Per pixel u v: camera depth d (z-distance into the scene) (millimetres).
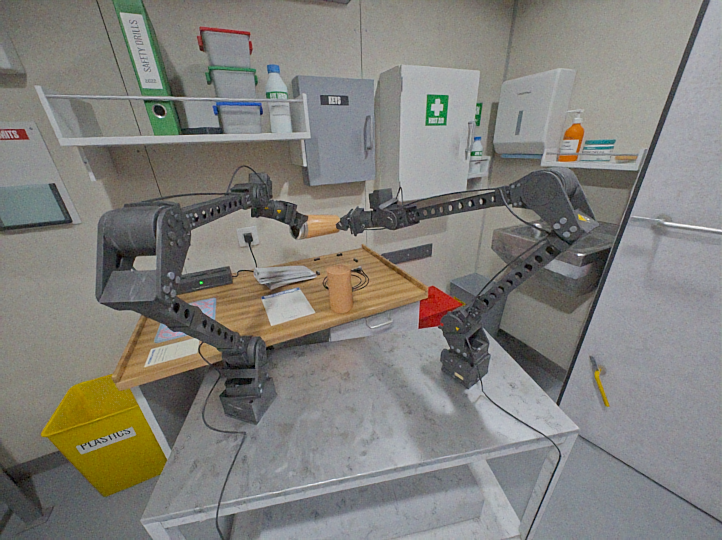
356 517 801
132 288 347
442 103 1242
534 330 1699
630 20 1056
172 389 1027
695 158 808
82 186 969
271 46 1053
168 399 968
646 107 1065
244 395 647
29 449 1200
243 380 686
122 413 1039
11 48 783
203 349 806
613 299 1053
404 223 770
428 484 870
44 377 1127
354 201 1428
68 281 1048
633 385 1082
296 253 1396
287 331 869
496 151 1568
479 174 1585
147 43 709
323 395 731
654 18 1000
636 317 1016
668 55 988
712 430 945
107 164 925
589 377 1197
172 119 784
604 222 1249
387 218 807
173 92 982
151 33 728
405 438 616
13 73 805
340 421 660
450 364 756
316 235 972
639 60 1056
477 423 642
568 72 1211
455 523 859
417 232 1676
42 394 1146
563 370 1578
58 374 1144
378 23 1178
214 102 977
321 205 1362
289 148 1208
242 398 646
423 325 1529
